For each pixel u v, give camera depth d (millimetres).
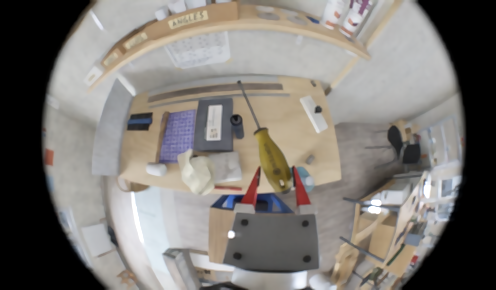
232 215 477
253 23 181
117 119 399
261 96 553
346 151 1272
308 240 61
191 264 788
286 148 491
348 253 731
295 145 496
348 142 1307
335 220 1027
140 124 480
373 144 1322
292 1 212
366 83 513
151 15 165
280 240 66
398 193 641
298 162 477
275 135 504
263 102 544
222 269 785
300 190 122
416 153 532
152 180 420
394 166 1227
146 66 391
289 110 540
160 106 522
